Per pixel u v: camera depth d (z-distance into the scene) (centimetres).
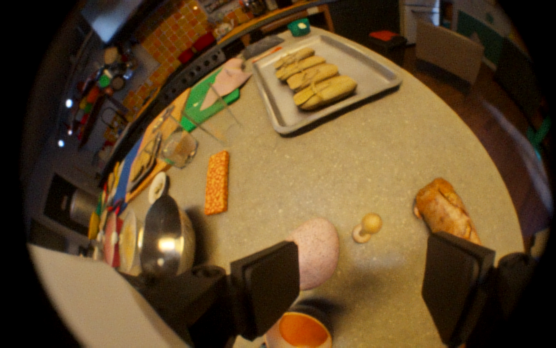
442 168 15.1
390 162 18.5
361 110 23.6
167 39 126.0
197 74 134.2
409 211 15.1
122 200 43.1
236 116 35.2
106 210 52.5
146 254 20.4
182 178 33.2
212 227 24.1
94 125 146.3
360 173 19.5
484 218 9.4
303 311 10.7
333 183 20.3
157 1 76.0
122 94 147.2
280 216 20.9
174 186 33.3
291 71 31.1
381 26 128.9
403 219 15.1
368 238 13.8
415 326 8.3
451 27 109.8
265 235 20.5
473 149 13.3
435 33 66.4
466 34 87.3
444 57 77.5
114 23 45.1
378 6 105.1
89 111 111.2
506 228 6.2
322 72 27.3
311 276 11.7
